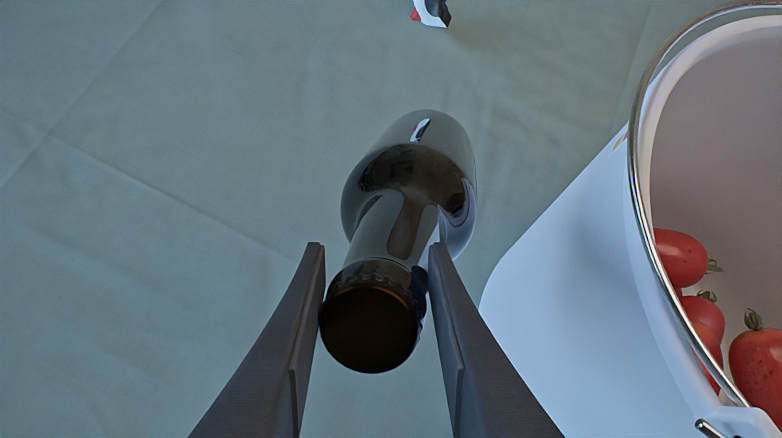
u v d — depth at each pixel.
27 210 0.486
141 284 0.485
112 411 0.446
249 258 0.513
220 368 0.475
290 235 0.529
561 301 0.356
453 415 0.110
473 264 0.558
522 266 0.439
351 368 0.143
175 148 0.535
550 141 0.630
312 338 0.132
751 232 0.520
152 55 0.564
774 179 0.474
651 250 0.258
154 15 0.581
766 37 0.352
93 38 0.557
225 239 0.514
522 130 0.627
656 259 0.257
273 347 0.109
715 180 0.503
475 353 0.108
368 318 0.139
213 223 0.517
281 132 0.564
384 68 0.617
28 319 0.457
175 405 0.458
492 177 0.598
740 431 0.231
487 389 0.097
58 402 0.440
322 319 0.140
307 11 0.623
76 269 0.478
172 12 0.586
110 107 0.535
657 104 0.298
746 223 0.518
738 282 0.553
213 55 0.579
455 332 0.117
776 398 0.397
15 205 0.486
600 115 0.659
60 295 0.468
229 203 0.527
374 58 0.619
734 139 0.458
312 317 0.132
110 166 0.515
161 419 0.452
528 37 0.678
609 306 0.303
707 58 0.345
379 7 0.646
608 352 0.310
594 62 0.686
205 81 0.566
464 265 0.555
